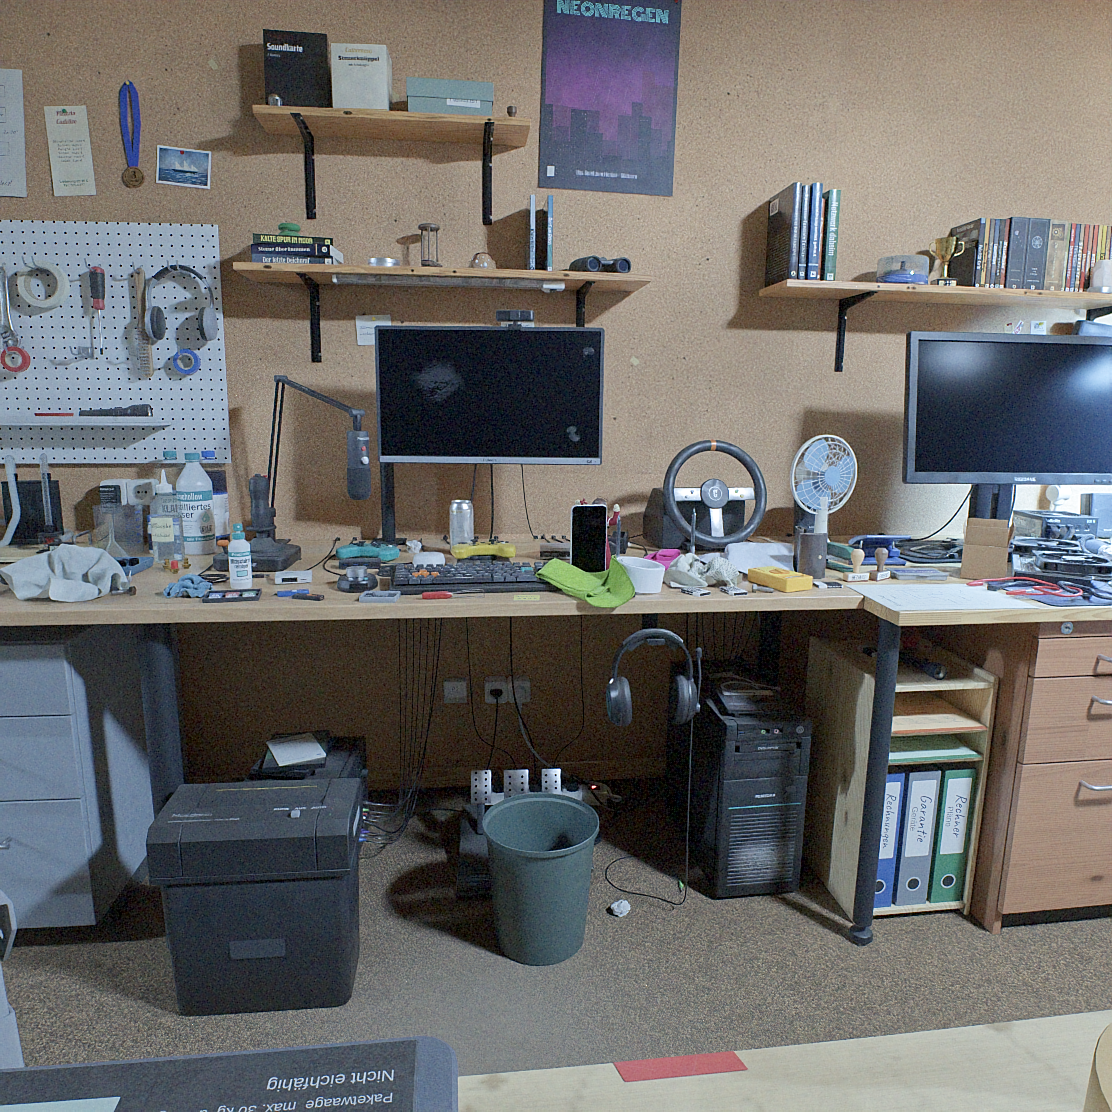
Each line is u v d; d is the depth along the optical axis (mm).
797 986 1542
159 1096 263
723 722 1748
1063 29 2181
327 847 1396
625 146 2095
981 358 1948
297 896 1415
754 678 2025
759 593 1609
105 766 1667
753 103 2117
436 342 1870
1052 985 1542
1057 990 1528
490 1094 301
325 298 2074
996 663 1683
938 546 2152
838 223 2037
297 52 1897
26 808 1549
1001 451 1968
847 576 1718
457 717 2328
